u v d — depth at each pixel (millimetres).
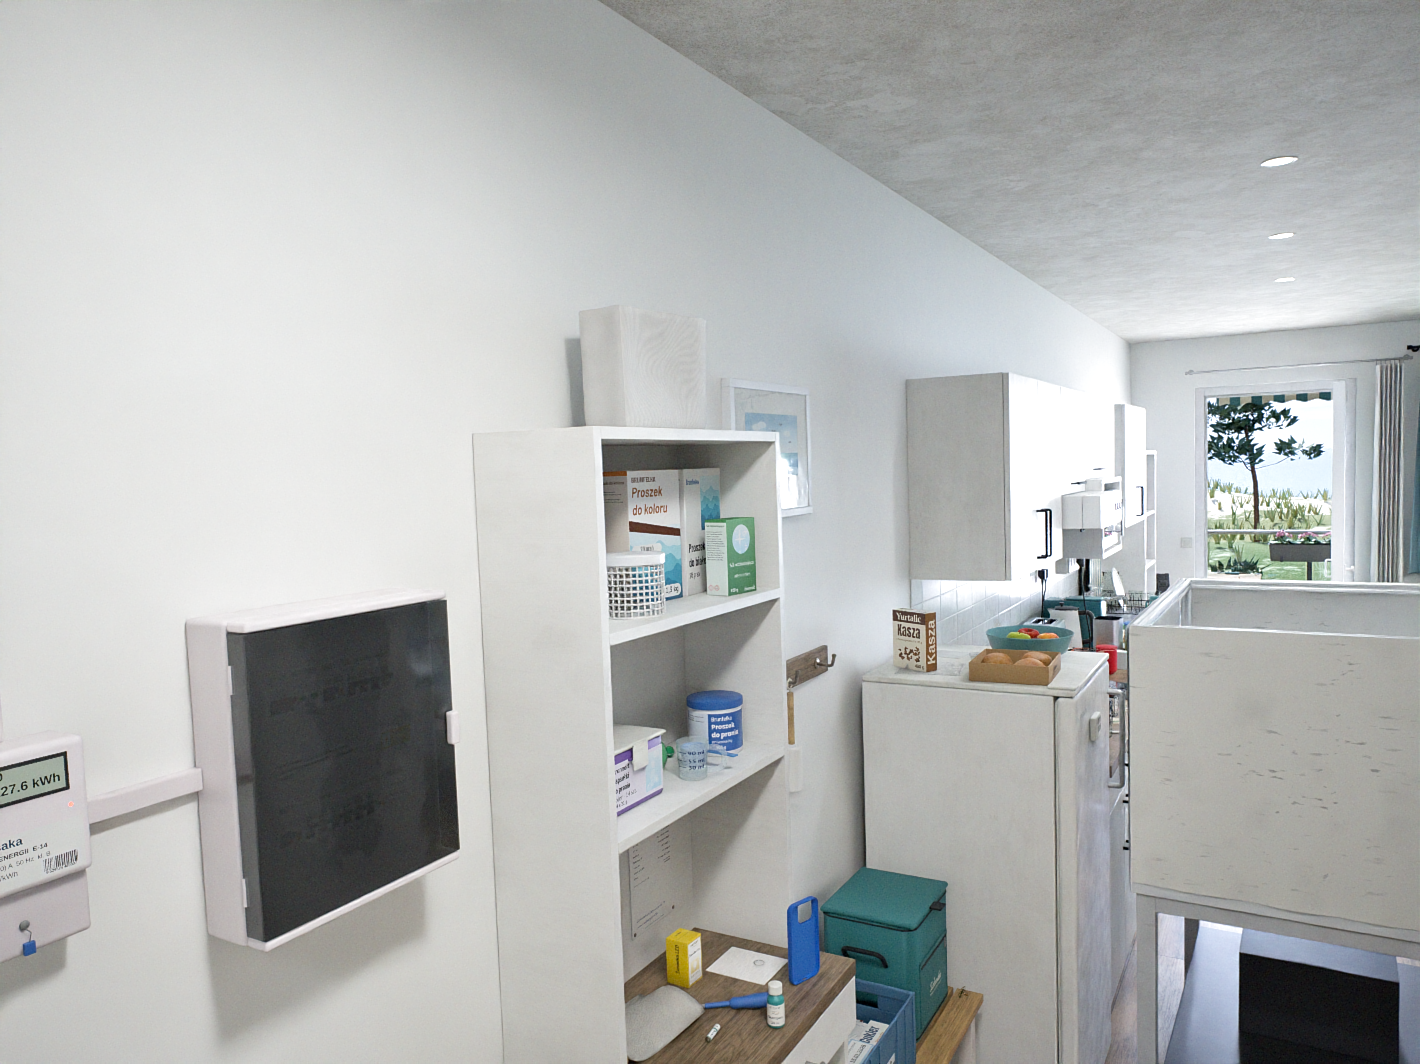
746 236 2314
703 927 2099
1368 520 7104
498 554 1533
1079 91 2352
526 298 1651
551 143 1705
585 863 1496
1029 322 4799
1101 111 2494
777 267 2453
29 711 1004
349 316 1342
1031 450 3379
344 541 1336
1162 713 2450
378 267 1384
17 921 953
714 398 2189
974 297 3970
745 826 2030
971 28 1988
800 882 2586
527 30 1650
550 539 1481
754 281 2349
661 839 1993
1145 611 2734
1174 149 2827
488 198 1572
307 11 1282
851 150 2736
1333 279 5108
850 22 1943
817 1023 1798
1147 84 2322
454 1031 1517
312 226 1290
